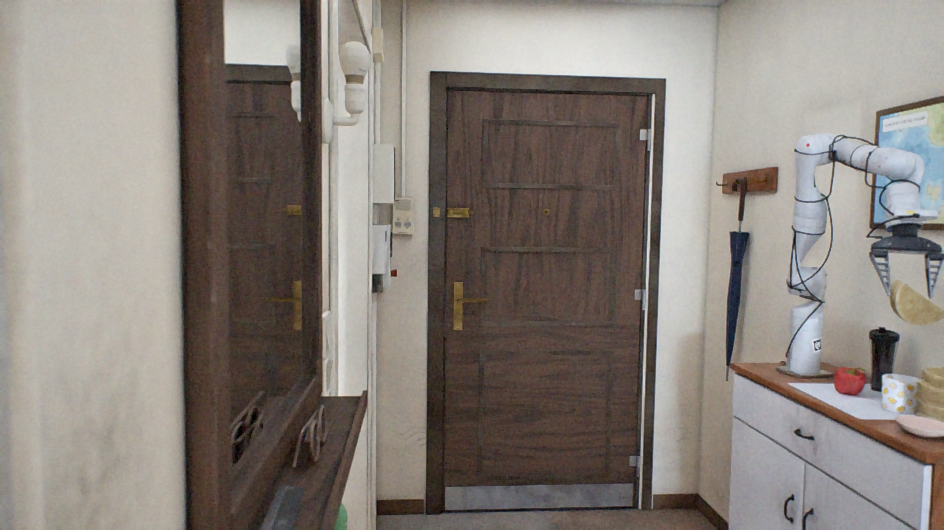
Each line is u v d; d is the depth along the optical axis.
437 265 3.203
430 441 3.264
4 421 0.329
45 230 0.343
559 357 3.306
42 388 0.341
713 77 3.263
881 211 2.069
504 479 3.323
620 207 3.275
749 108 2.918
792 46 2.592
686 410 3.379
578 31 3.190
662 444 3.381
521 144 3.211
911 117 1.949
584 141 3.236
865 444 1.650
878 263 1.640
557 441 3.337
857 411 1.748
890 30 2.061
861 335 2.177
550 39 3.181
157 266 0.489
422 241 3.201
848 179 2.249
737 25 3.037
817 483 1.844
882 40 2.095
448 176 3.192
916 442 1.512
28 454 0.331
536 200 3.237
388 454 3.264
